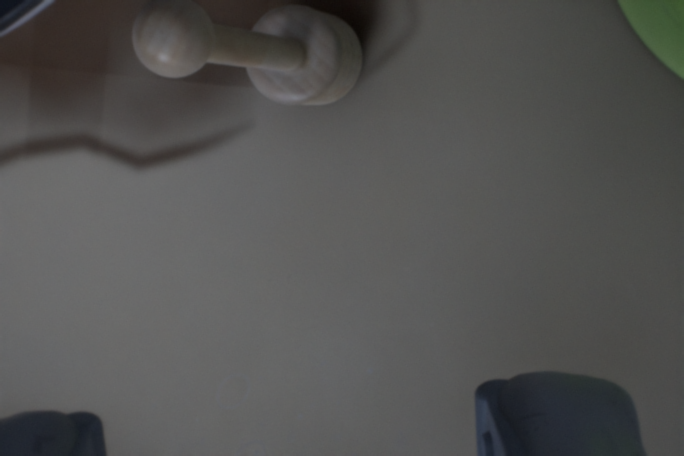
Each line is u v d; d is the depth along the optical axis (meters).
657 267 0.309
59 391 0.339
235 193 0.327
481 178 0.315
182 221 0.330
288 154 0.323
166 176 0.330
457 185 0.316
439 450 0.322
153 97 0.329
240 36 0.244
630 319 0.311
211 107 0.326
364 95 0.319
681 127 0.305
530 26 0.310
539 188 0.312
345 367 0.325
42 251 0.337
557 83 0.310
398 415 0.323
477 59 0.313
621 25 0.306
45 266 0.337
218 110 0.326
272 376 0.328
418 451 0.323
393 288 0.321
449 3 0.313
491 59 0.312
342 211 0.322
